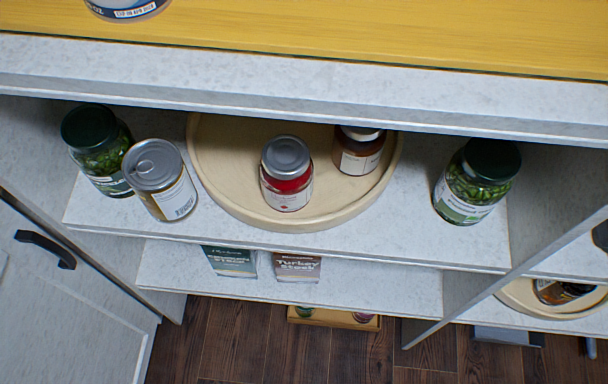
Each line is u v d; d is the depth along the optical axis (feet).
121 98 1.263
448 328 4.567
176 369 4.397
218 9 1.234
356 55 1.187
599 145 1.225
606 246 2.136
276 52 1.208
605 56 1.174
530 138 1.229
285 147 1.925
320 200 2.209
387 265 3.327
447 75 1.221
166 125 2.481
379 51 1.177
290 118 1.261
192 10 1.233
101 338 3.180
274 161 1.899
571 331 3.153
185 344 4.491
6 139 1.803
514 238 2.169
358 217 2.266
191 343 4.496
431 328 3.479
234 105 1.245
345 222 2.189
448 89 1.202
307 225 2.082
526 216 2.067
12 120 1.827
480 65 1.173
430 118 1.207
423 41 1.192
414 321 4.033
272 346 4.488
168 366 4.407
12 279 2.171
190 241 2.280
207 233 2.228
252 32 1.202
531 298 3.148
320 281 3.276
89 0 1.169
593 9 1.240
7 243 2.065
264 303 4.659
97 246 2.647
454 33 1.203
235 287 3.256
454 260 2.179
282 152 1.914
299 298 3.226
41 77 1.223
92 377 3.101
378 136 2.001
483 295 2.558
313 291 3.247
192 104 1.256
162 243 3.388
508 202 2.278
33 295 2.349
